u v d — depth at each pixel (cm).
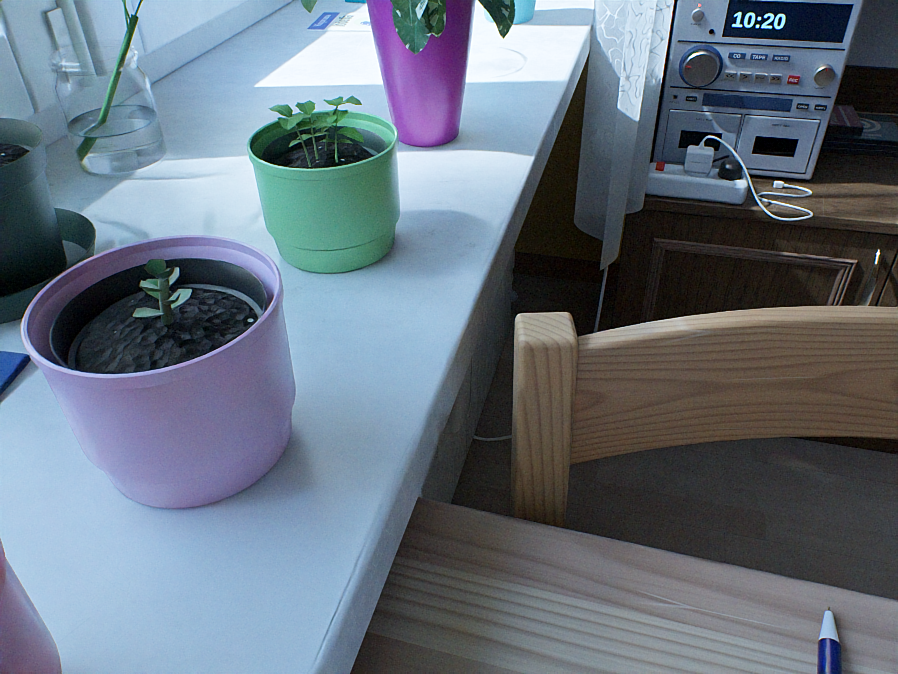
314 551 31.1
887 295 124.3
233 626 28.4
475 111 70.0
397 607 37.9
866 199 122.3
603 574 39.1
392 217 47.8
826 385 42.3
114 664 27.3
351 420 37.3
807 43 114.4
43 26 60.1
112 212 55.5
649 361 40.7
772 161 126.3
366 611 31.5
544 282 196.6
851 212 119.0
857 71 149.2
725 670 34.9
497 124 67.4
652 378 41.4
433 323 43.6
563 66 79.8
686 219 125.6
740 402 42.7
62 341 31.4
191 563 30.7
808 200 122.5
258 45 88.2
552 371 39.6
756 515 134.8
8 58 57.3
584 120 100.1
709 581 38.7
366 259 48.1
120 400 28.0
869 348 41.0
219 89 76.3
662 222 127.0
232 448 31.2
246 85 77.1
